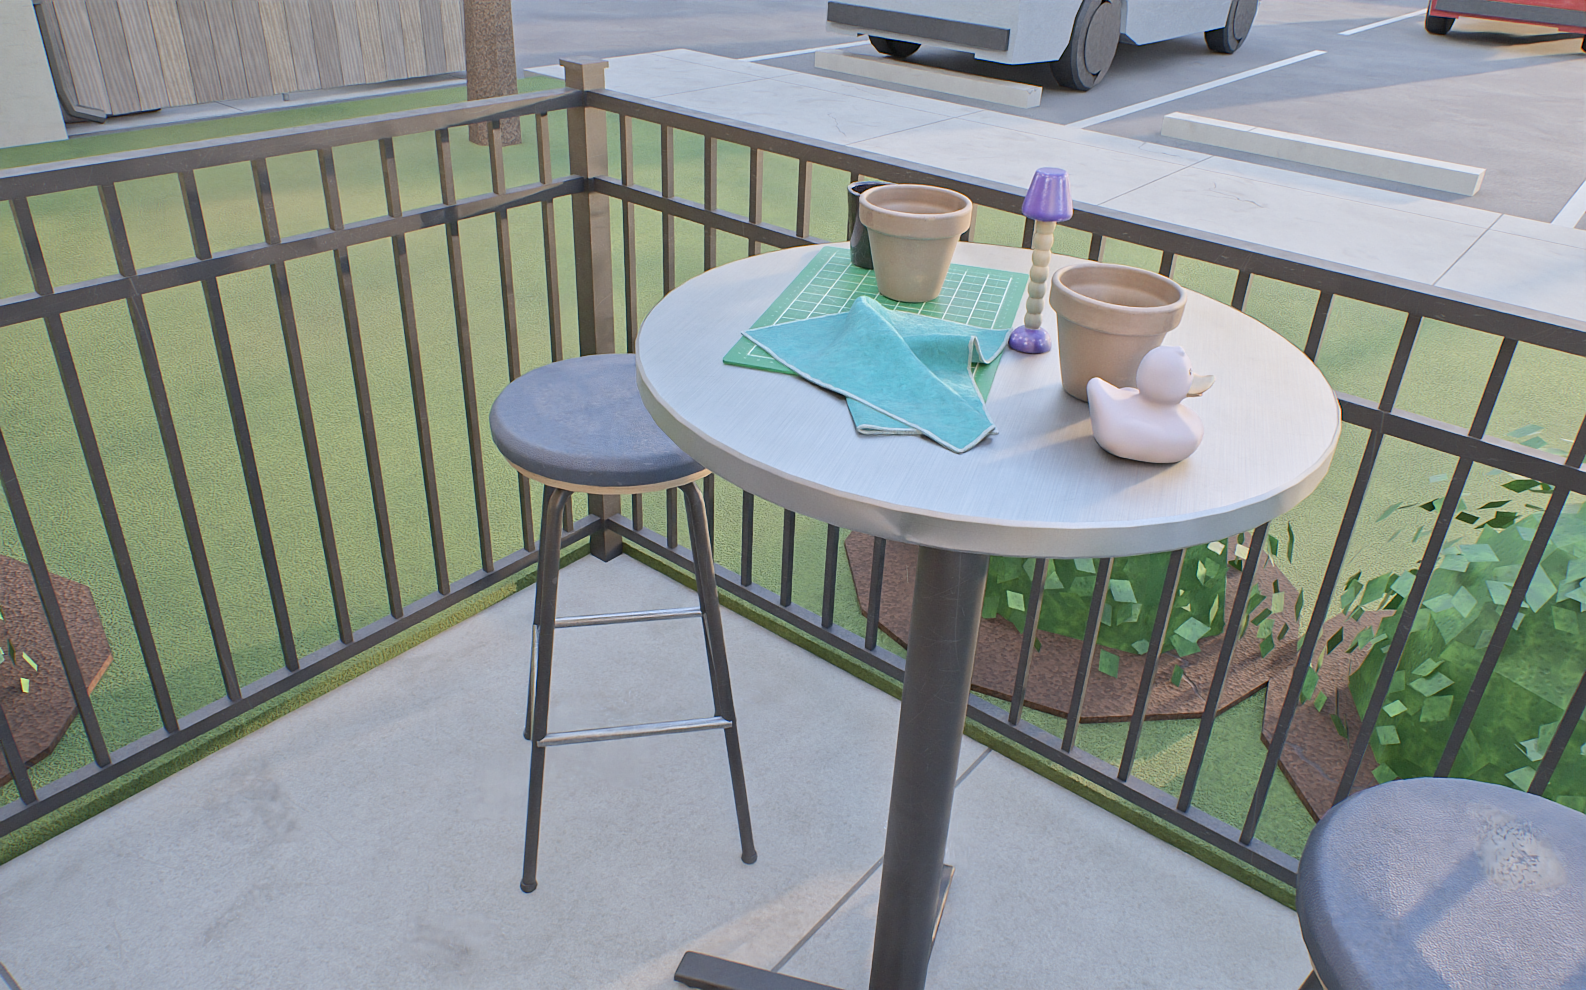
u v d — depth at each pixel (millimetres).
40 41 5323
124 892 1767
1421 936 877
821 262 1278
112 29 5675
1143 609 2320
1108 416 890
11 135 5358
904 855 1387
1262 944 1793
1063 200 1021
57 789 1790
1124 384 975
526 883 1801
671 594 2531
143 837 1862
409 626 2236
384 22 6771
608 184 2188
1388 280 1396
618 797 1994
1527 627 1891
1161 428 883
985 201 1687
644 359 1025
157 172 1590
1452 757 1557
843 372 996
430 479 2164
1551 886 927
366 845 1872
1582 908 908
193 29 5965
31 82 5349
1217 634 2429
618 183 2177
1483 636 1915
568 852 1881
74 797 1809
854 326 1039
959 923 1798
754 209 1988
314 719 2124
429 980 1661
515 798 1979
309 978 1654
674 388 976
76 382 1610
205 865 1819
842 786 2046
